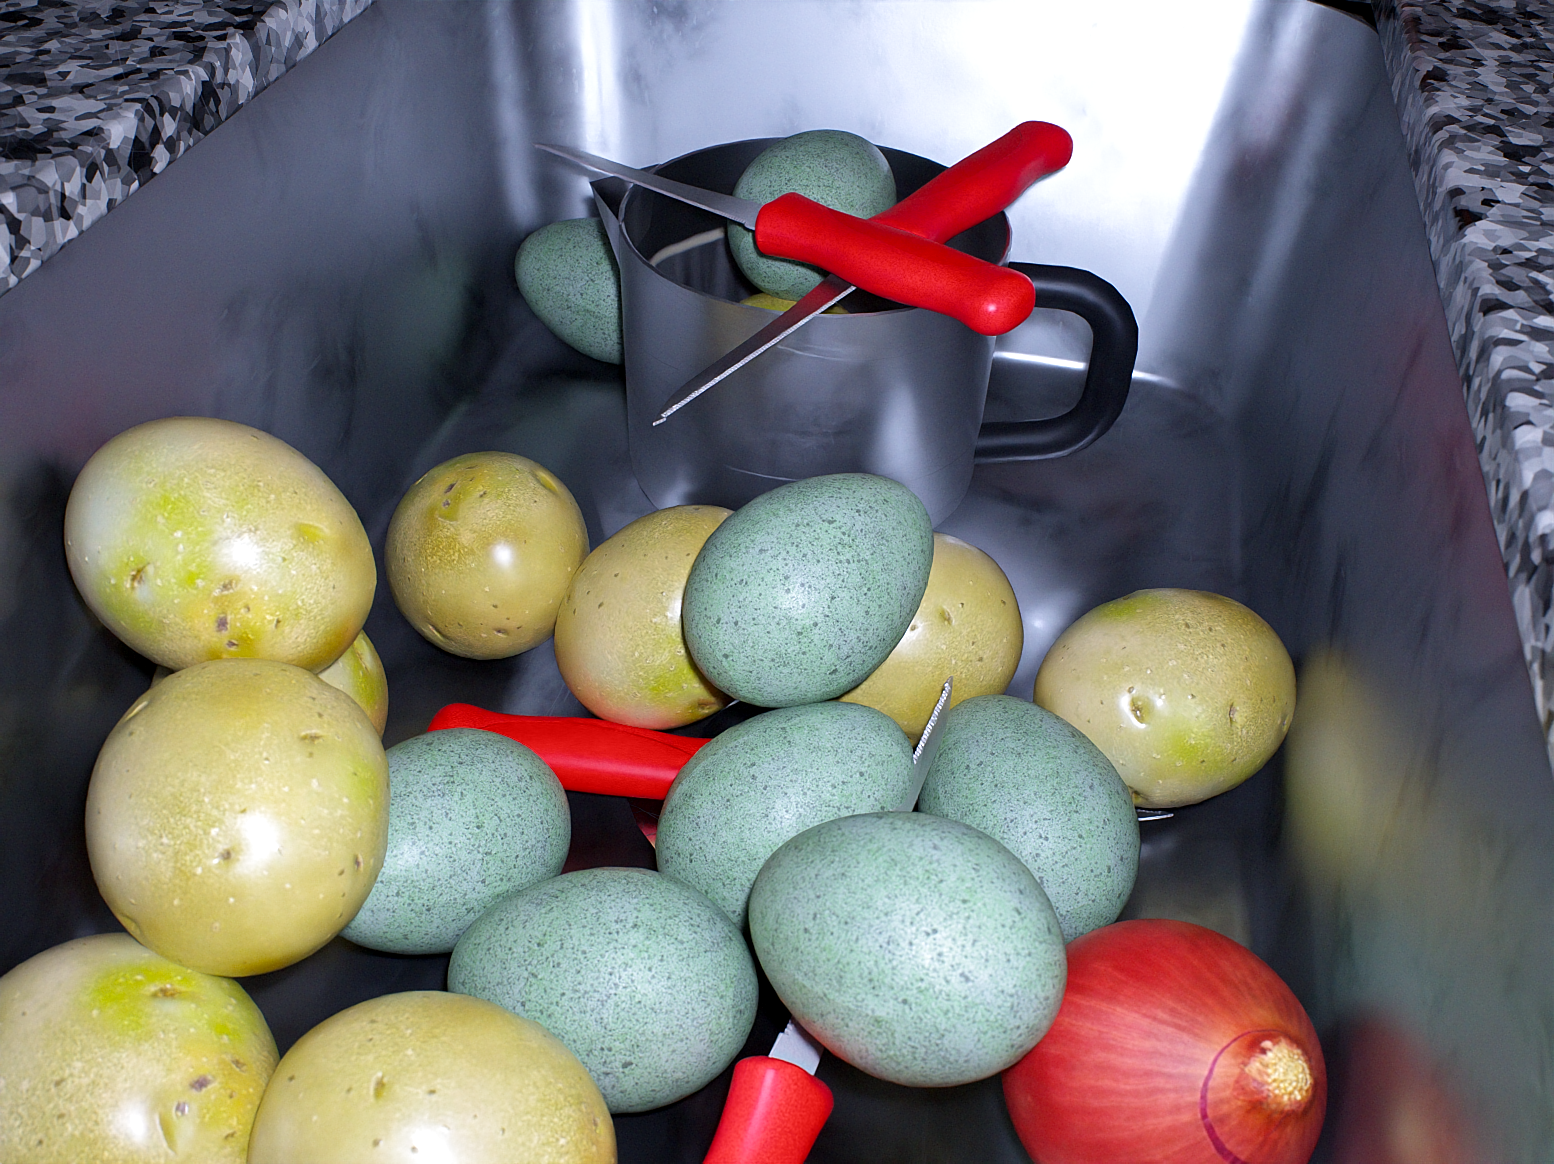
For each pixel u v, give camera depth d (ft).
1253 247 2.005
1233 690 1.429
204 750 1.083
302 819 1.081
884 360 1.657
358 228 1.736
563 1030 1.161
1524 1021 0.838
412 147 1.845
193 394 1.455
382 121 1.763
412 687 1.646
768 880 1.146
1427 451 1.248
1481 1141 0.857
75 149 1.235
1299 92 1.889
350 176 1.704
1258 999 1.085
